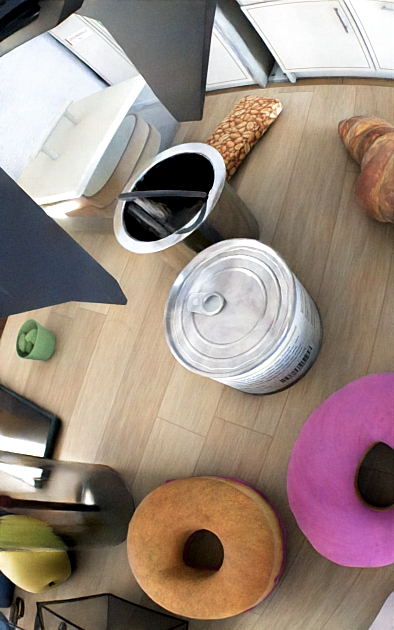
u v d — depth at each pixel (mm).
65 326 359
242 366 190
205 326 209
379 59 953
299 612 166
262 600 169
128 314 318
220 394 251
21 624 265
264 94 330
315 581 172
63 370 340
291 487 176
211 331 206
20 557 216
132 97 310
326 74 1225
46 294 60
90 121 329
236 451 231
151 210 279
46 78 1351
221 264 217
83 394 316
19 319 412
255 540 169
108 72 1509
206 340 205
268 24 1007
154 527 198
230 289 208
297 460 177
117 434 283
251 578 159
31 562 217
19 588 284
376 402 162
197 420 253
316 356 223
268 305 193
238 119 313
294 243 259
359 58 1000
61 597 254
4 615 281
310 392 220
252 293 200
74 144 326
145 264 327
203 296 213
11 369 390
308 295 220
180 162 257
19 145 1368
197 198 294
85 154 303
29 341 342
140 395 284
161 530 197
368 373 205
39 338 338
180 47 99
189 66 106
